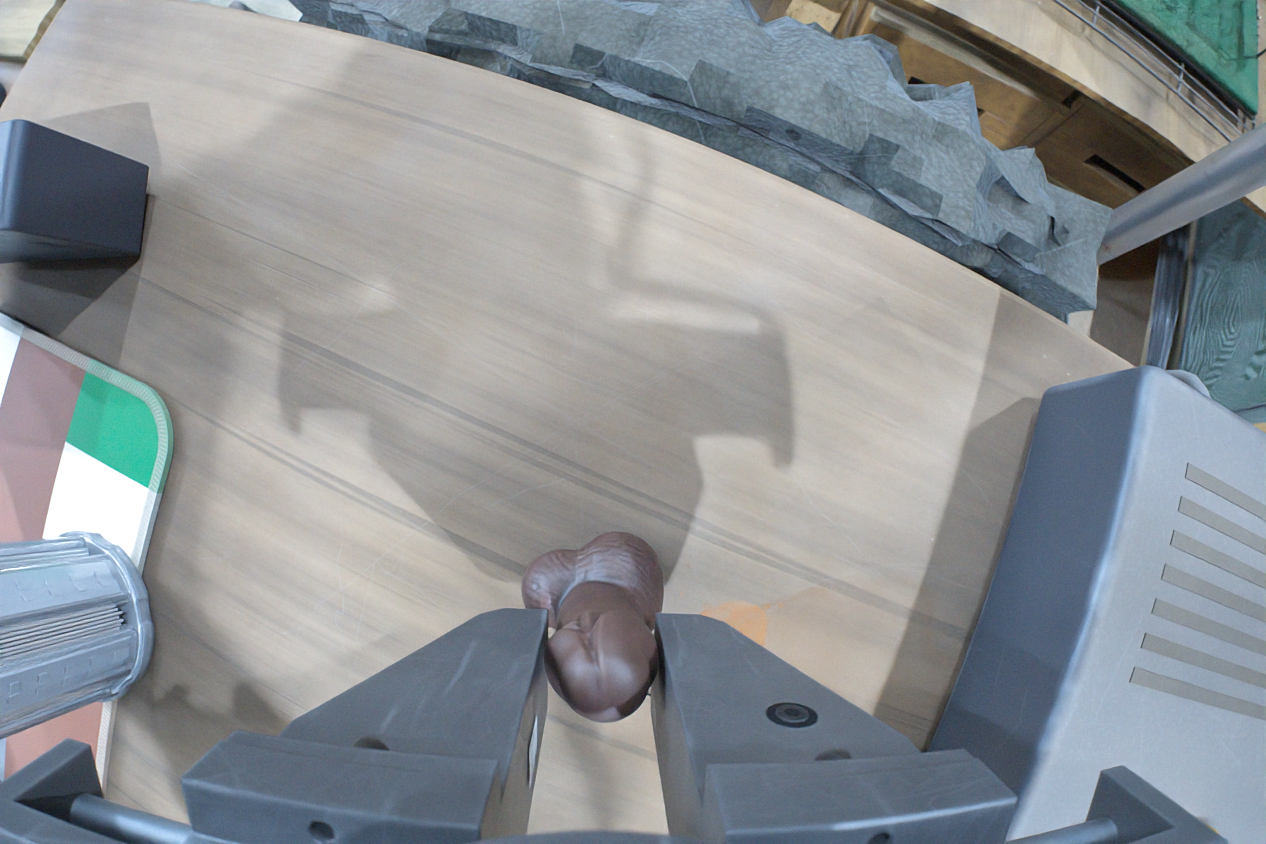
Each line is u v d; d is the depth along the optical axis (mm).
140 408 176
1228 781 118
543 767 172
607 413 181
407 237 185
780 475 180
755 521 178
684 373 182
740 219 186
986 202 292
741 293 184
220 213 186
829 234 186
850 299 184
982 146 274
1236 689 120
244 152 188
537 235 185
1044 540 151
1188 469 125
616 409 181
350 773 59
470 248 185
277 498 178
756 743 82
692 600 176
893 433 181
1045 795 118
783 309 184
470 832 53
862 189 294
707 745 82
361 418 180
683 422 181
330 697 173
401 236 185
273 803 52
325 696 173
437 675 100
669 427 181
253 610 175
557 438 180
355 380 181
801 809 57
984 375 183
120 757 169
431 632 175
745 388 182
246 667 173
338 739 76
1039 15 556
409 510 178
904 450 180
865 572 177
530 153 188
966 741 150
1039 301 318
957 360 183
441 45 286
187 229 185
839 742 82
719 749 81
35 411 176
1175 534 124
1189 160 641
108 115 190
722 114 287
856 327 184
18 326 179
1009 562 164
